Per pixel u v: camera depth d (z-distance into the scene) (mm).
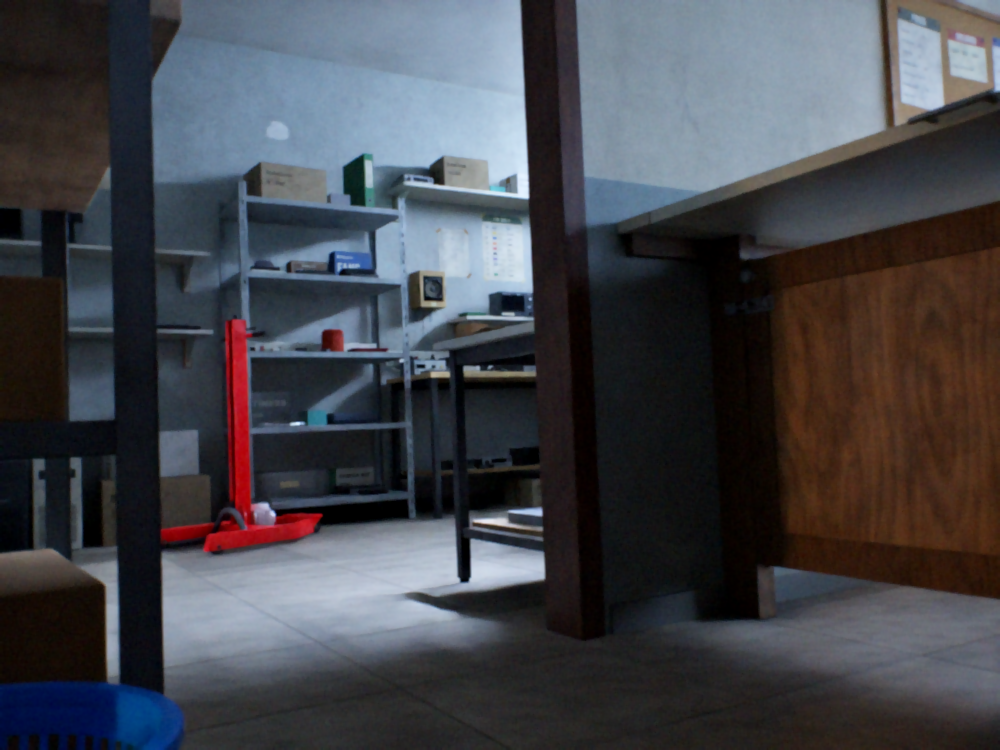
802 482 2009
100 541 4243
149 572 754
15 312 780
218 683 1756
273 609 2478
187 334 4501
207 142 4854
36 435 729
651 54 2206
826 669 1682
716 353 2226
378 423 4754
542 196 2096
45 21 799
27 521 3902
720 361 2214
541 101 2096
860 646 1836
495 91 5823
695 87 2275
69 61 885
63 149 1149
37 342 788
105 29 819
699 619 2132
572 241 2030
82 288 4488
